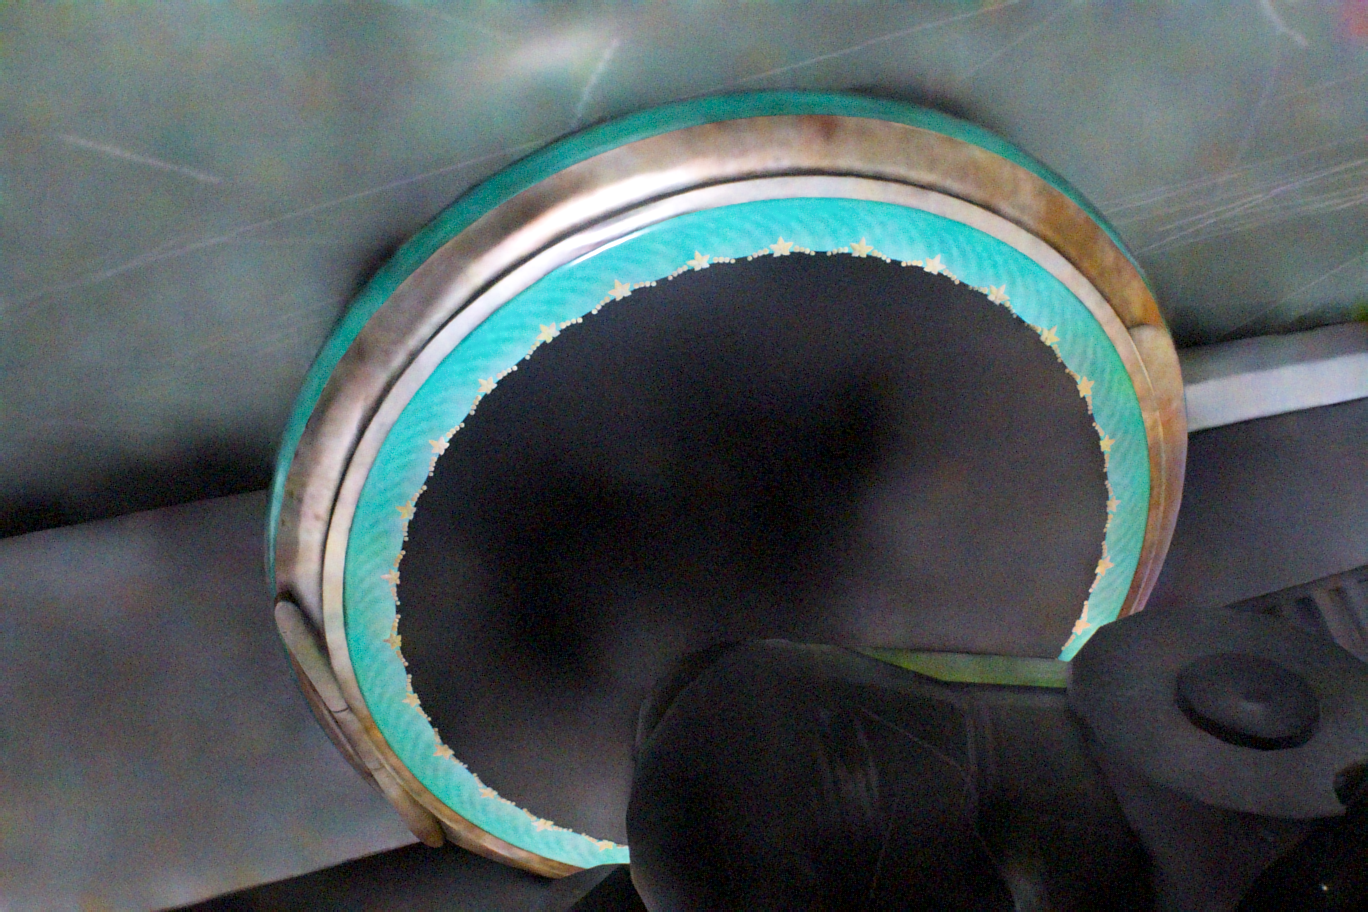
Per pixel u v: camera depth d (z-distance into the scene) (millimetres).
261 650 148
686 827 105
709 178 124
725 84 127
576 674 134
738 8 119
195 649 146
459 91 118
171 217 121
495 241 124
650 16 117
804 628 135
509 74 118
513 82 119
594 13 114
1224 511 188
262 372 146
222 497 158
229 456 158
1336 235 194
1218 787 103
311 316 140
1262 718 107
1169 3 136
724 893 104
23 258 119
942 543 135
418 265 125
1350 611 195
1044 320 131
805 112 125
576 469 128
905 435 131
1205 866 104
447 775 138
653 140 124
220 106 111
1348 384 202
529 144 126
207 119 112
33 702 138
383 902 146
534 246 124
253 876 142
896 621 137
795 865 103
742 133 125
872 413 130
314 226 128
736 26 121
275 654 148
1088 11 133
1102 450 136
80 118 108
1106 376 134
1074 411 134
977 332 130
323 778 146
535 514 129
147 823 139
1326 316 219
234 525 153
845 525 132
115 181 115
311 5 105
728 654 111
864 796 104
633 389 127
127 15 100
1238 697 108
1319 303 213
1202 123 157
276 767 145
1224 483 189
